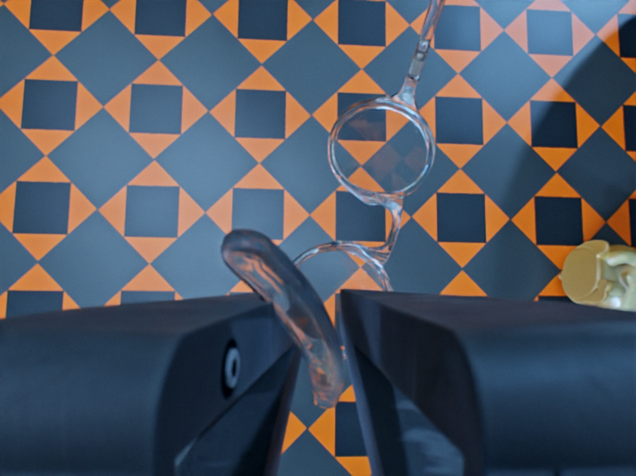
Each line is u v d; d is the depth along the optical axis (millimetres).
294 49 337
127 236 315
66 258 310
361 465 310
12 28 324
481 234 332
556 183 340
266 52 335
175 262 315
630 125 349
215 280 316
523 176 339
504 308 55
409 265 326
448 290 326
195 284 315
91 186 316
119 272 312
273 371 91
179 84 328
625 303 301
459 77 344
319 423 311
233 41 334
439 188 334
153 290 312
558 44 352
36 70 322
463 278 328
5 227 310
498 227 334
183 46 331
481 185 336
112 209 316
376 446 77
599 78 351
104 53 327
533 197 338
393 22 344
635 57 355
